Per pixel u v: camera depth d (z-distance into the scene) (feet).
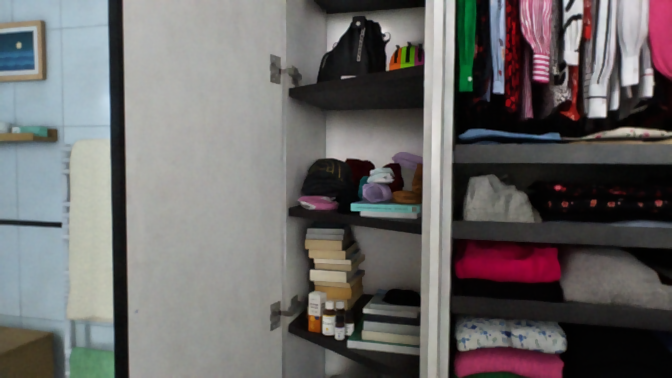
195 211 3.423
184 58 3.289
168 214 3.210
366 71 4.563
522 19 3.352
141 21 2.976
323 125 5.454
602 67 3.138
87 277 6.020
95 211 5.969
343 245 4.662
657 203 3.178
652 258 3.863
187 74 3.317
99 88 6.422
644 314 3.176
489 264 3.477
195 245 3.433
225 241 3.707
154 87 3.077
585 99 3.404
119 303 2.936
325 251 4.602
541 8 3.311
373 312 4.144
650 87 3.162
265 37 4.062
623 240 3.186
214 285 3.616
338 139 5.531
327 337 4.160
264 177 4.110
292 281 4.569
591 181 4.878
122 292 2.920
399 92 4.090
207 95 3.490
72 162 6.027
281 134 4.308
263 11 4.027
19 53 6.660
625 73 3.143
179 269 3.309
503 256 3.644
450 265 3.641
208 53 3.486
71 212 6.033
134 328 3.002
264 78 4.068
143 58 2.997
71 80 6.530
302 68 4.722
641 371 3.298
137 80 2.964
